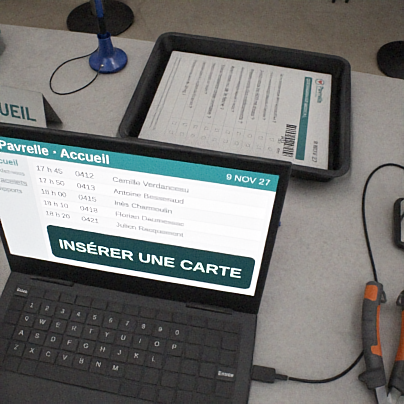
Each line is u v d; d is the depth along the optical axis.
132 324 0.516
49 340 0.504
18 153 0.432
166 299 0.536
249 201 0.422
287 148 0.666
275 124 0.693
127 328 0.513
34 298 0.534
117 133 0.701
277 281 0.563
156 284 0.520
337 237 0.599
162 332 0.511
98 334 0.509
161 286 0.521
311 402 0.481
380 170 0.664
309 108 0.713
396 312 0.540
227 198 0.424
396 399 0.471
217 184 0.415
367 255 0.584
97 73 0.766
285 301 0.548
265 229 0.440
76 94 0.750
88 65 0.792
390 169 0.665
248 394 0.478
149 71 0.728
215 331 0.514
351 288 0.558
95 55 0.783
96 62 0.776
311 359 0.508
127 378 0.482
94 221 0.472
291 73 0.761
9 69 0.787
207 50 0.786
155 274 0.508
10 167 0.445
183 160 0.406
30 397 0.470
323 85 0.745
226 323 0.518
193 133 0.681
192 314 0.525
